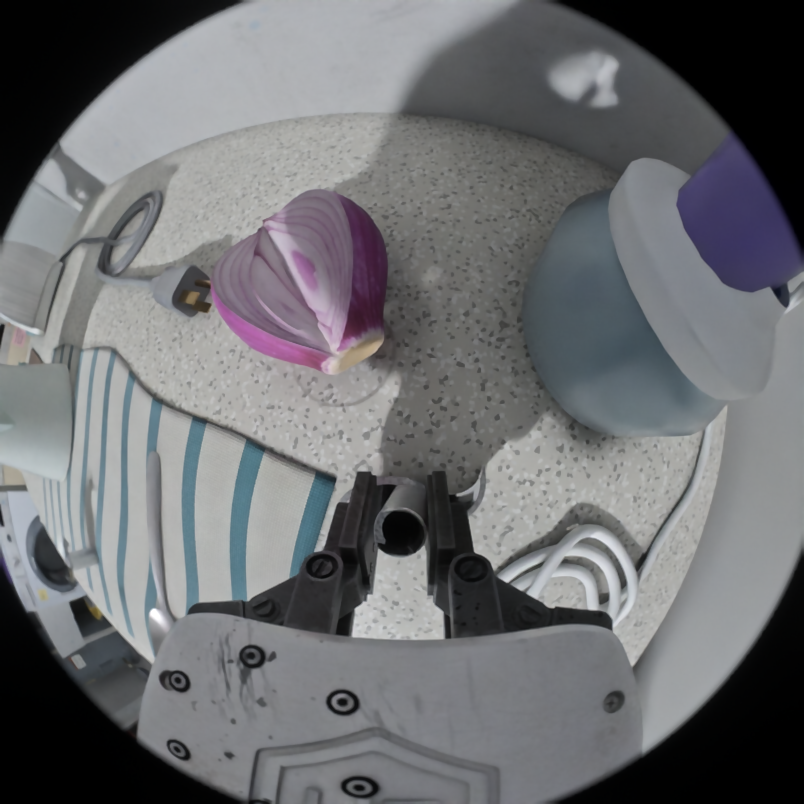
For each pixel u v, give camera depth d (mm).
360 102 157
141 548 149
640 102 67
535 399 135
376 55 105
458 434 137
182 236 169
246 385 150
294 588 69
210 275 161
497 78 108
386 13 60
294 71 118
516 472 133
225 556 142
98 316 177
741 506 95
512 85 110
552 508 130
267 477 142
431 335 143
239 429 148
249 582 139
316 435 144
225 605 66
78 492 163
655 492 123
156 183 189
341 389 145
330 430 143
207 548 144
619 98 76
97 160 151
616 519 125
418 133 158
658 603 113
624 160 129
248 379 150
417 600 131
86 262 195
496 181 148
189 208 173
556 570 120
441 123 157
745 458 104
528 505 131
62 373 164
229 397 151
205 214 169
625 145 115
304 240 102
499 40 71
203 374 154
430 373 141
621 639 113
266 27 59
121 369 163
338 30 77
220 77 106
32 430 114
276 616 64
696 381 57
